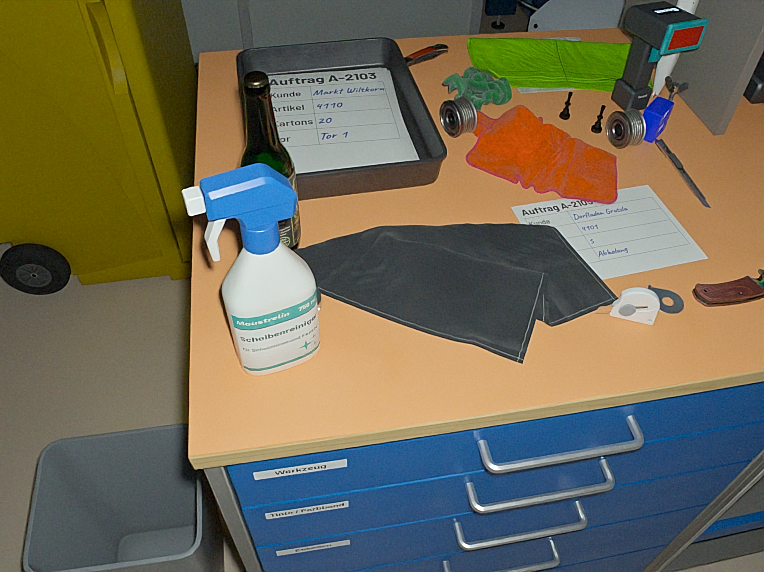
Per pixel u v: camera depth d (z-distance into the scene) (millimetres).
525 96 1036
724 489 1014
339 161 898
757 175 916
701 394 730
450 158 920
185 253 1931
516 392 660
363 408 643
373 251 781
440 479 771
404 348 694
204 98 1010
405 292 745
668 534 1140
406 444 687
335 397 651
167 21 1827
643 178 902
